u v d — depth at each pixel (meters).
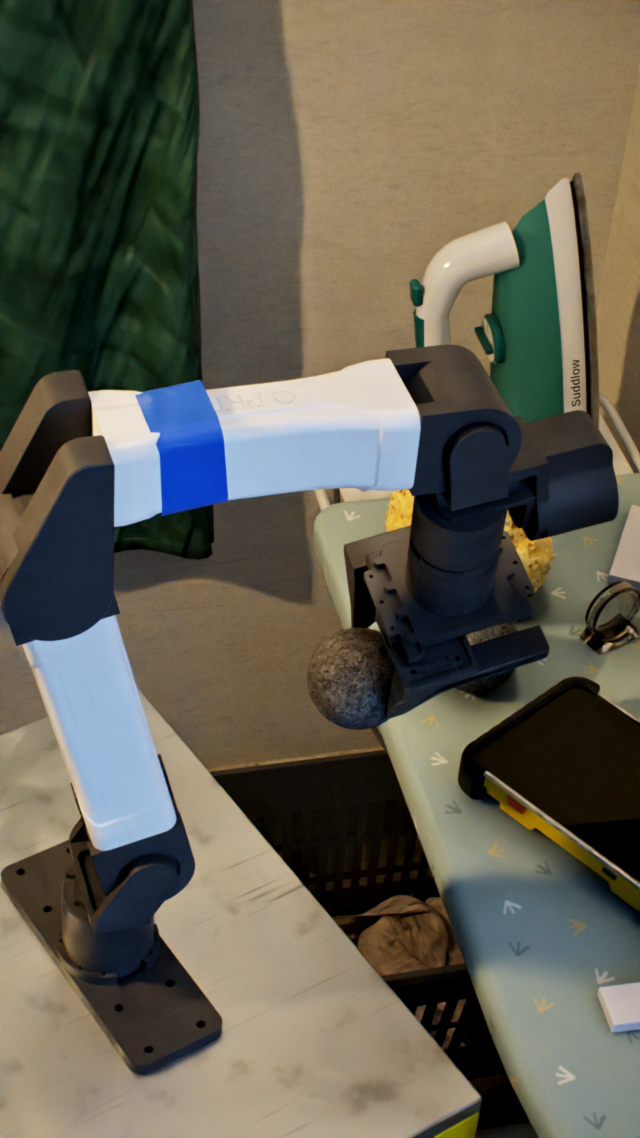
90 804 1.312
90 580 1.167
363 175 1.967
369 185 1.976
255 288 2.021
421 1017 2.391
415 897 2.572
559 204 1.756
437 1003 2.249
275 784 2.418
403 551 1.356
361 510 1.795
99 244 1.855
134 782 1.311
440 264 1.769
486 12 1.887
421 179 1.985
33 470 1.183
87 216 1.820
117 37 1.711
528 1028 1.387
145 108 1.780
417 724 1.600
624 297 2.057
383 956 2.430
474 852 1.503
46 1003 1.416
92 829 1.323
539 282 1.781
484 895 1.473
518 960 1.430
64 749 1.283
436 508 1.252
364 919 2.514
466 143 1.971
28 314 1.860
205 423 1.153
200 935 1.470
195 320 1.939
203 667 2.332
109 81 1.736
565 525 1.272
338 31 1.865
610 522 1.804
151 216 1.852
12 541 1.168
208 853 1.528
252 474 1.180
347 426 1.176
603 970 1.428
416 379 1.217
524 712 1.561
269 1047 1.400
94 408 1.160
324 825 2.471
